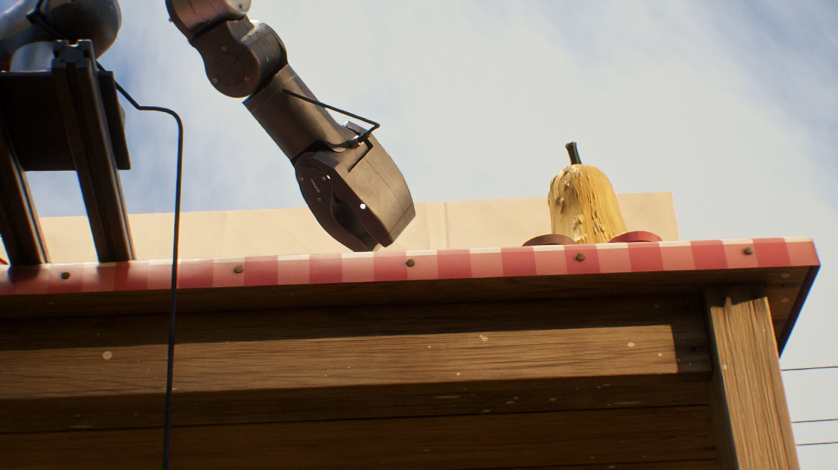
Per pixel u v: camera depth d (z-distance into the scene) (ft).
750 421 4.484
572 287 4.713
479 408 5.385
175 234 4.025
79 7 4.246
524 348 4.660
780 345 5.135
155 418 5.317
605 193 5.581
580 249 4.671
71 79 3.936
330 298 4.692
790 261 4.654
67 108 4.009
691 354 4.659
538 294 4.738
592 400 5.379
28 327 4.671
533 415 5.456
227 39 5.104
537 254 4.657
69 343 4.643
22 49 4.259
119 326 4.678
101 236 4.529
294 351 4.641
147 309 4.689
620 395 5.358
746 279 4.729
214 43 5.125
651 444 5.717
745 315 4.680
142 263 4.618
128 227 4.621
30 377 4.578
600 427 5.569
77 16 4.240
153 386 4.569
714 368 4.618
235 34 5.115
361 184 5.202
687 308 4.747
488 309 4.733
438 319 4.710
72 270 4.599
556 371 4.619
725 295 4.717
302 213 11.416
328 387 4.583
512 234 11.350
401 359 4.632
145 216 11.372
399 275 4.604
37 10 4.274
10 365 4.599
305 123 5.191
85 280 4.578
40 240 4.639
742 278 4.722
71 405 4.592
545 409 5.420
